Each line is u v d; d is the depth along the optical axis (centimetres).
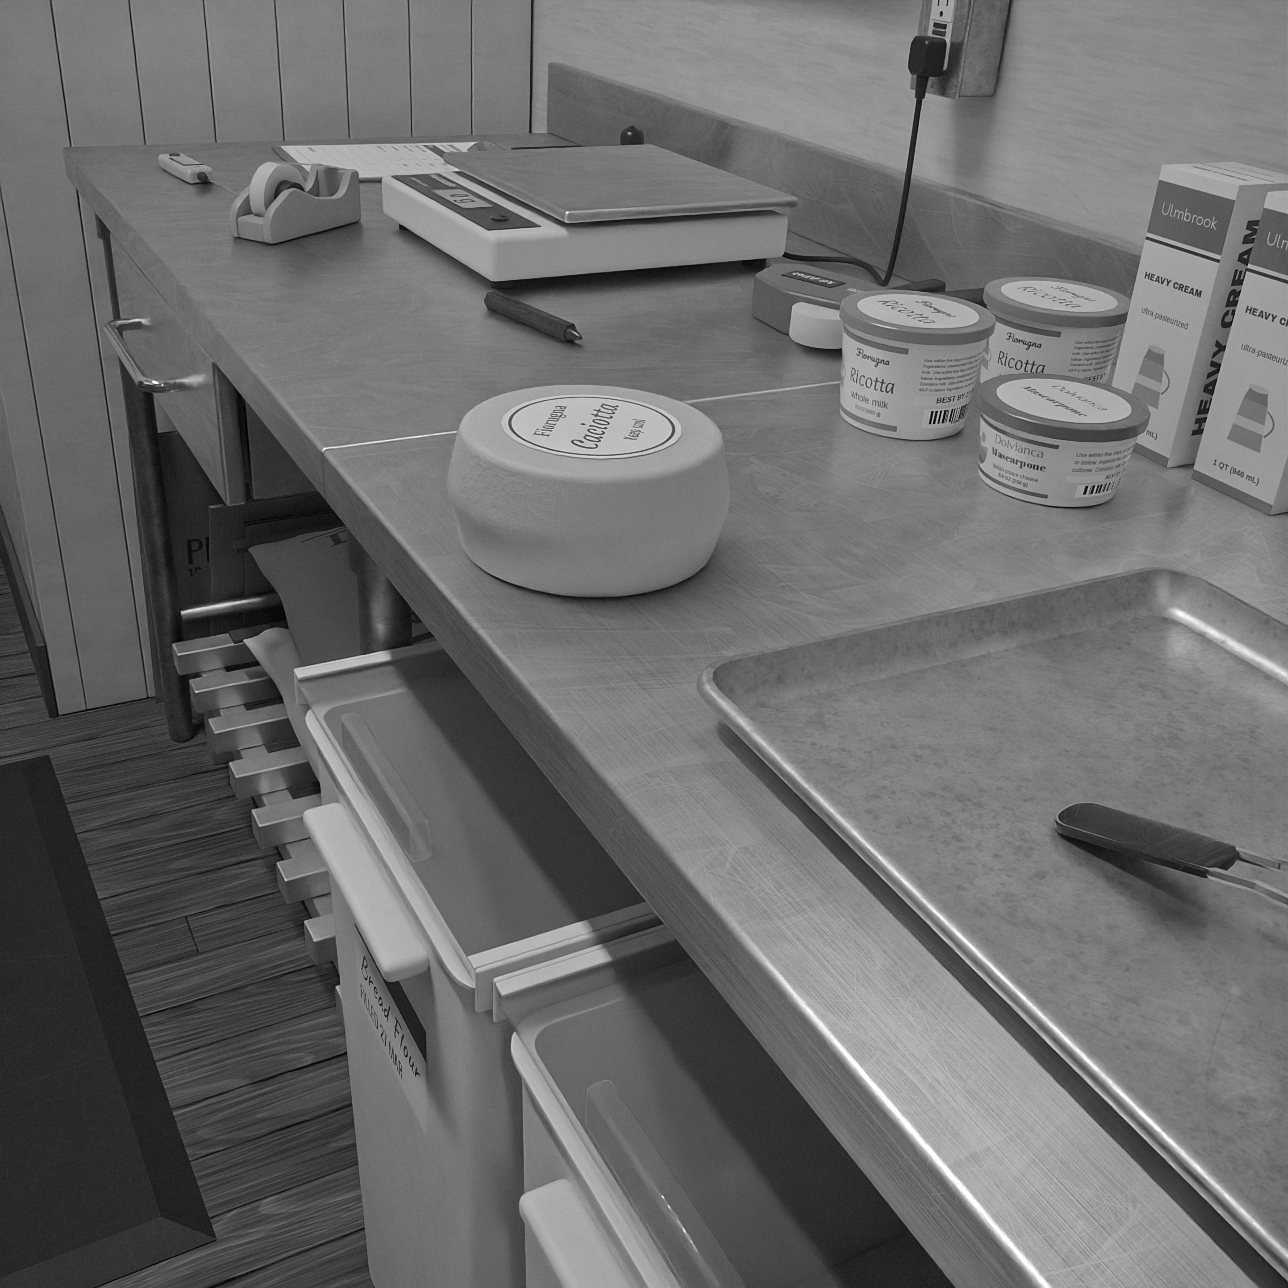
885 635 71.5
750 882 56.7
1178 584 79.2
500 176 143.5
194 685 202.1
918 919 55.2
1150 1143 43.4
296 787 215.4
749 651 73.6
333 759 96.8
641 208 134.5
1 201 190.4
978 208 133.2
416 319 122.9
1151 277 98.9
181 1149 154.2
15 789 209.0
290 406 102.1
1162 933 54.8
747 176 166.7
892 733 66.7
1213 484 97.5
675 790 62.1
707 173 151.1
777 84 161.7
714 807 61.1
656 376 112.7
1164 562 86.4
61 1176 149.2
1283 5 104.0
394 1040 98.0
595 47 198.4
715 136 171.2
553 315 121.1
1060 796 62.8
